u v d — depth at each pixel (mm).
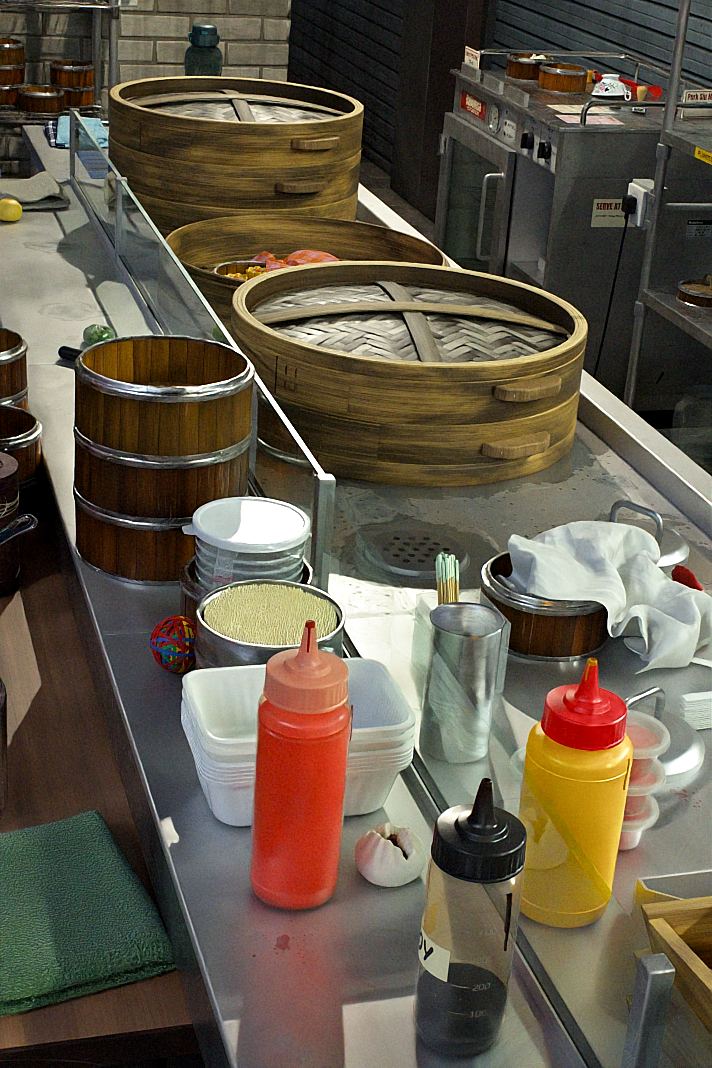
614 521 1897
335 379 1979
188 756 1436
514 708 1549
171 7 5205
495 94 4488
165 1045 1250
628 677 1619
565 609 1613
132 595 1703
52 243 2892
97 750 1584
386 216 3088
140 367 1808
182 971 1265
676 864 1341
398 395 1969
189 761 1429
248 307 2195
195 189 2872
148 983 1288
